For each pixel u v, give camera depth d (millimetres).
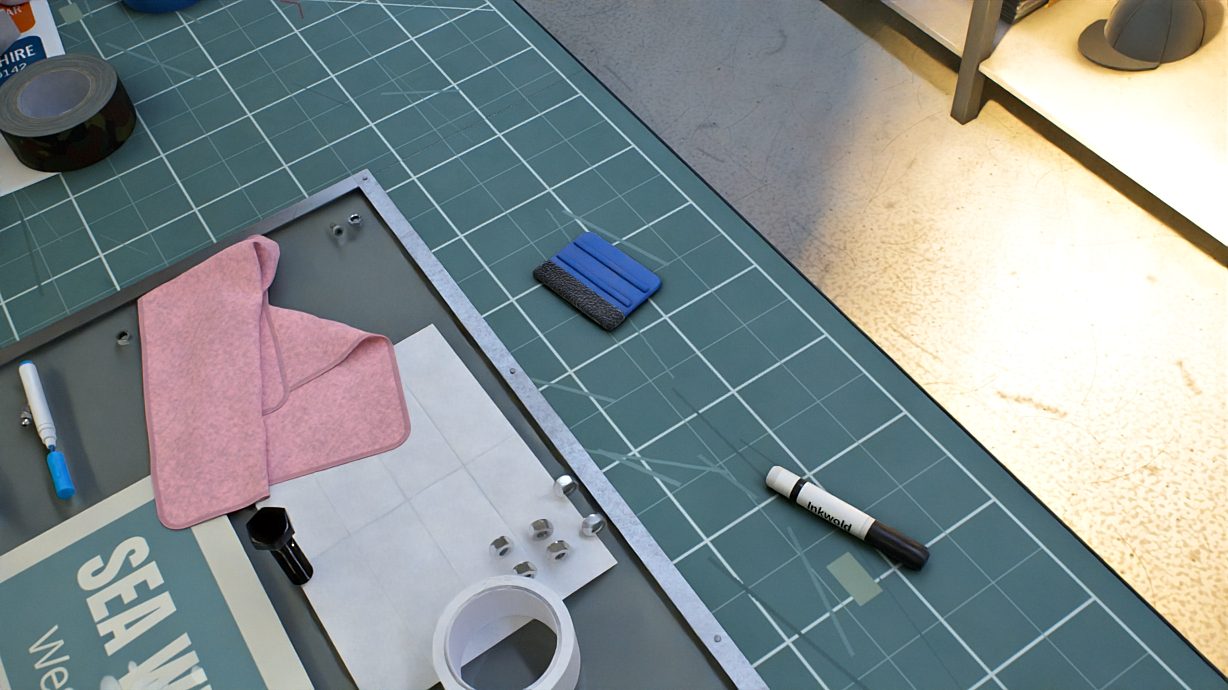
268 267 1058
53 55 1310
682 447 921
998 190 2269
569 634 786
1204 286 2083
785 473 878
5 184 1185
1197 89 2159
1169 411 1935
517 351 995
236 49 1286
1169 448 1894
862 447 906
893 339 2076
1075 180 2266
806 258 2209
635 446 926
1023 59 2252
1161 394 1957
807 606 831
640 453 922
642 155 1125
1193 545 1789
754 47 2595
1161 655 787
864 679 796
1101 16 2307
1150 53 2196
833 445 910
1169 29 2163
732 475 902
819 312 990
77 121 1156
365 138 1177
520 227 1082
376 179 1140
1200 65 2197
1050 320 2070
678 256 1043
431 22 1283
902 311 2112
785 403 937
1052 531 849
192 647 854
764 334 981
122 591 887
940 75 2483
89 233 1131
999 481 877
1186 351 2004
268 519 821
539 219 1086
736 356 970
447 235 1085
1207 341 2012
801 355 965
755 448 915
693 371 965
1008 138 2351
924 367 2034
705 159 2395
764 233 2257
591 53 2635
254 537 813
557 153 1138
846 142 2387
